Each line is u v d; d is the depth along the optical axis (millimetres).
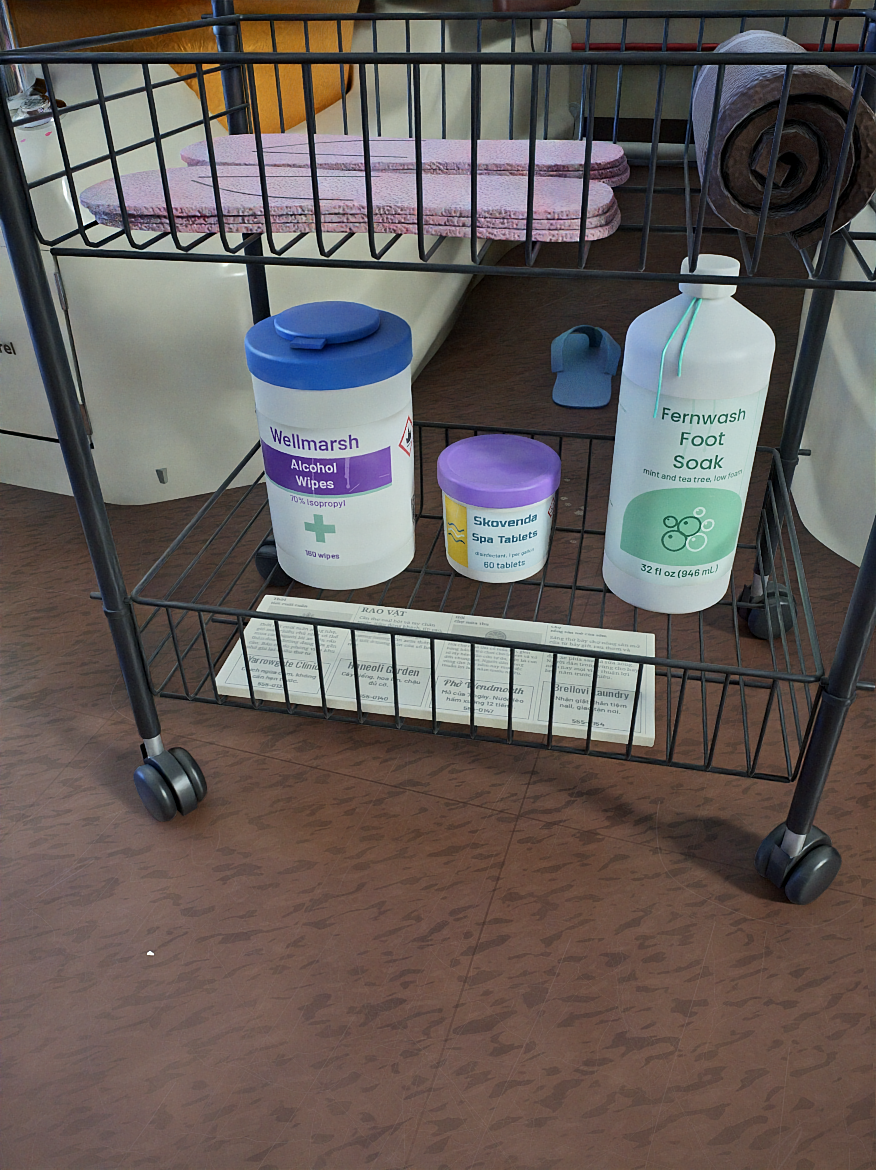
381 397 573
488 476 614
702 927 517
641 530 585
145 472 913
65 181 782
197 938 517
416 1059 458
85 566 835
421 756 631
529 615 762
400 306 1091
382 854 563
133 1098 445
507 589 793
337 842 571
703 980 491
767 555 691
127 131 820
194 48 896
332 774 618
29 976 499
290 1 929
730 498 567
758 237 342
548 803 594
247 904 535
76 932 521
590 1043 463
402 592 792
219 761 630
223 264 853
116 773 622
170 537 874
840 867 549
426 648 575
